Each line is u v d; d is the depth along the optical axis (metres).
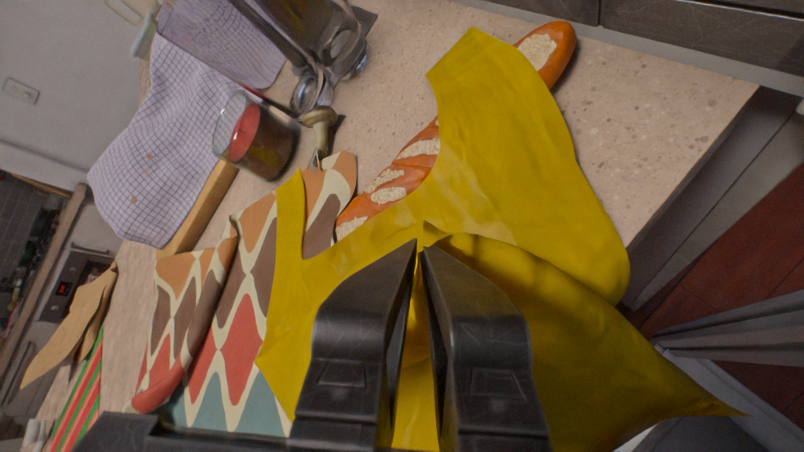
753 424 0.554
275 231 0.338
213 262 0.376
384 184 0.223
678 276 0.776
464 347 0.068
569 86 0.185
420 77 0.266
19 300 2.233
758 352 0.298
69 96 1.692
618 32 0.172
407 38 0.291
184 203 0.457
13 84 1.542
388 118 0.277
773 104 0.149
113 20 1.643
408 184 0.211
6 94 1.550
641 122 0.157
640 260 0.465
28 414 2.358
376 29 0.327
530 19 0.213
